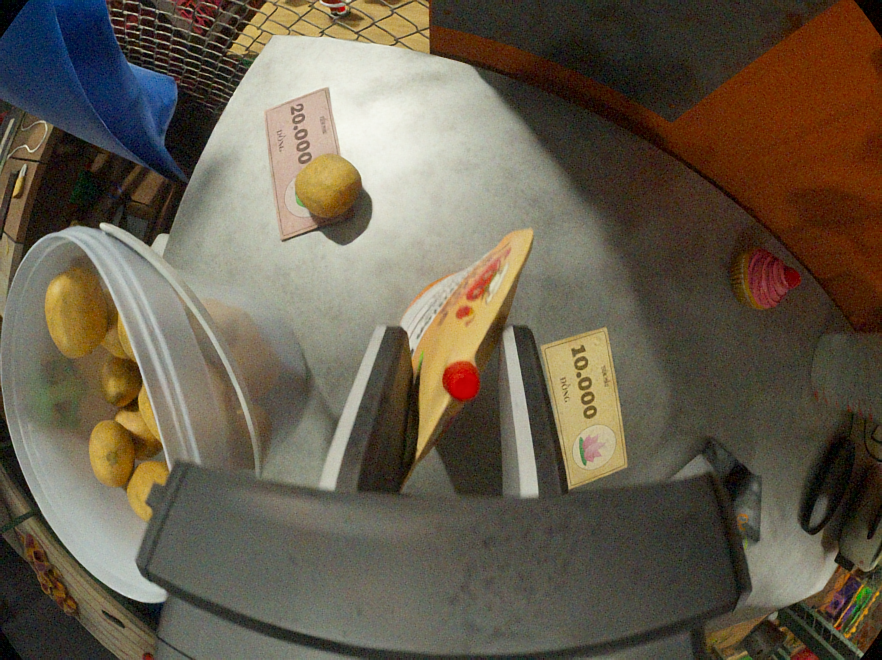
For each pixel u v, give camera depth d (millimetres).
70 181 454
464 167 278
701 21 131
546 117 276
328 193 238
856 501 301
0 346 88
